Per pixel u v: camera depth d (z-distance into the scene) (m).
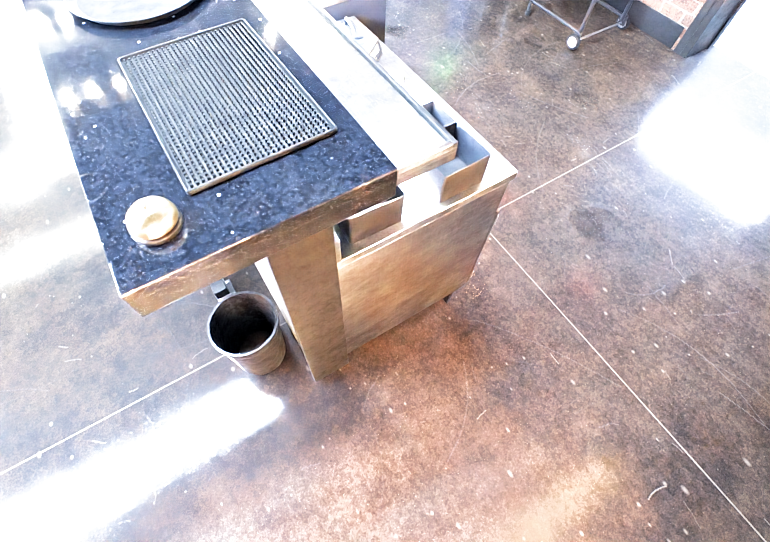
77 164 0.779
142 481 1.444
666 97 2.559
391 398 1.607
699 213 2.096
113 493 1.423
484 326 1.764
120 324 1.737
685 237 2.018
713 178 2.221
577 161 2.262
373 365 1.671
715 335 1.760
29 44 2.722
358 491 1.443
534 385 1.641
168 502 1.413
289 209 0.733
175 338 1.712
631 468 1.492
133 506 1.404
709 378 1.665
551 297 1.839
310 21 1.057
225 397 1.596
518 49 2.777
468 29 2.885
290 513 1.405
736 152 2.327
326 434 1.536
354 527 1.388
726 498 1.446
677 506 1.432
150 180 0.762
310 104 0.857
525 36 2.858
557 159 2.266
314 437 1.530
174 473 1.459
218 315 1.482
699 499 1.444
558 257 1.946
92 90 0.888
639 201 2.128
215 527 1.379
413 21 2.922
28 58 2.645
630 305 1.826
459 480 1.465
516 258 1.938
